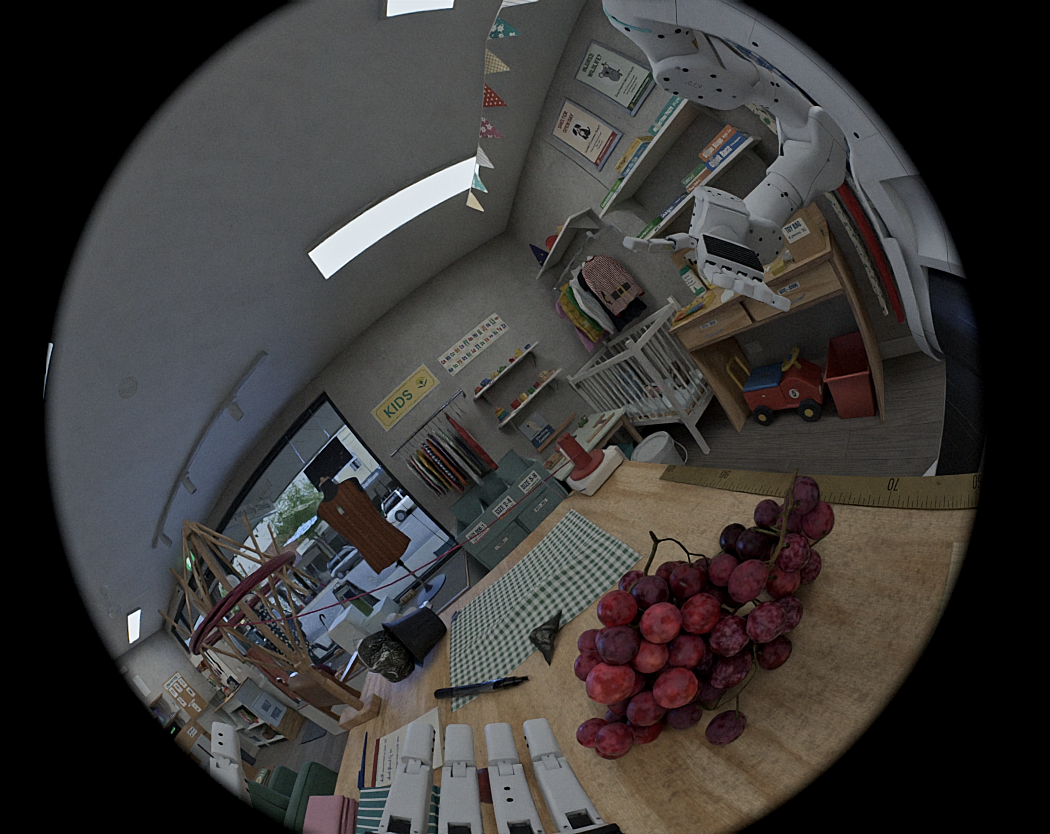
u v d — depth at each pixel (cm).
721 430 161.5
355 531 170.6
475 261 244.8
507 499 182.2
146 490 71.8
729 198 25.0
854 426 66.8
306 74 25.2
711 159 67.0
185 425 95.8
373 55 33.7
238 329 100.8
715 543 21.1
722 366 144.5
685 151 86.5
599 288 173.9
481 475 230.7
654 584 13.4
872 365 47.9
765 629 7.6
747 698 7.4
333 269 130.0
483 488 226.9
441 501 222.5
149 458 70.3
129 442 50.3
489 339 240.8
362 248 135.0
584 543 38.1
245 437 168.6
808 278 58.2
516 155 152.1
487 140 122.1
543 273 232.9
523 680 21.7
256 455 190.1
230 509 179.2
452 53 49.6
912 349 35.8
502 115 106.3
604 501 43.9
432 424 226.3
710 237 25.1
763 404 123.6
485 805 7.6
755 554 11.6
